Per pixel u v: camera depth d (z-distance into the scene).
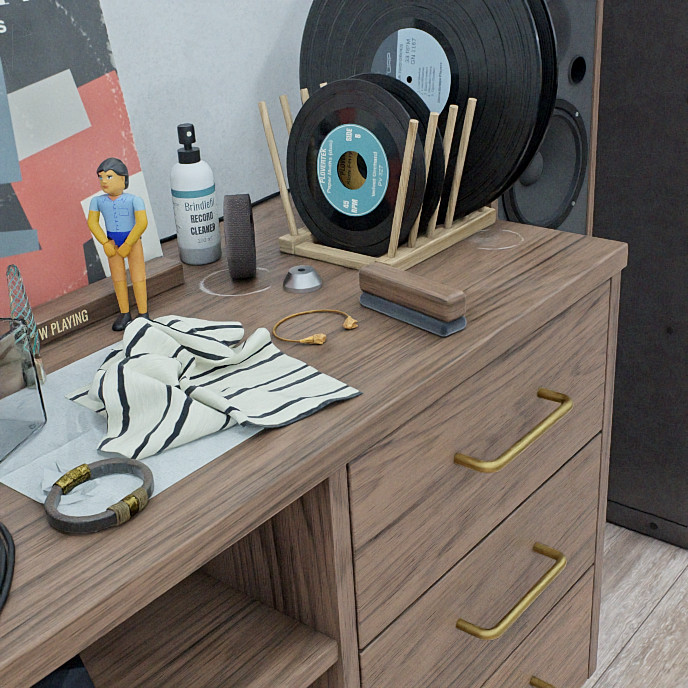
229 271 0.983
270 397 0.764
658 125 1.505
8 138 0.890
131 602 0.600
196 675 0.775
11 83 0.889
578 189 1.334
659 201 1.547
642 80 1.495
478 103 1.018
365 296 0.927
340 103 1.012
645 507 1.765
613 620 1.602
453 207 1.050
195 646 0.804
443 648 0.937
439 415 0.835
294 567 0.801
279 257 1.061
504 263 1.011
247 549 0.833
